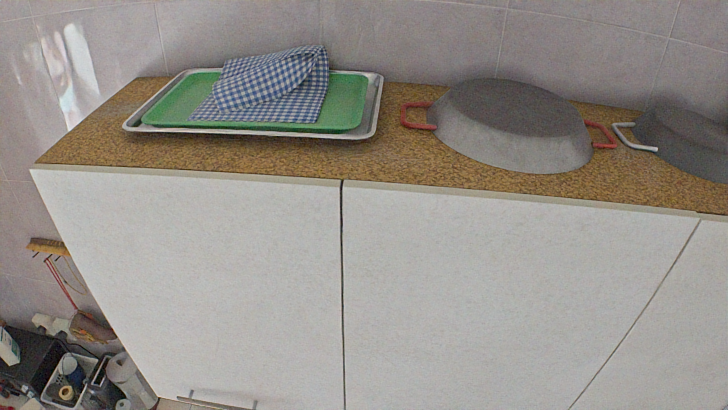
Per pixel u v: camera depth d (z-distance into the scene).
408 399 0.861
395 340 0.726
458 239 0.568
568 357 0.727
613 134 0.682
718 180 0.581
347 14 0.729
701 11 0.632
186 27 0.760
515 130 0.575
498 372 0.770
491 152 0.582
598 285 0.603
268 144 0.607
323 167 0.563
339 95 0.730
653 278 0.585
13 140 0.962
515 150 0.572
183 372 0.891
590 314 0.646
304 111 0.667
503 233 0.555
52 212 0.611
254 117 0.651
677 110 0.695
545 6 0.681
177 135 0.614
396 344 0.733
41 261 1.282
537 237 0.554
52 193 0.584
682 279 0.580
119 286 0.713
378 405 0.889
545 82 0.772
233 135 0.606
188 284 0.684
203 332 0.772
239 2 0.726
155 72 0.825
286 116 0.653
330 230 0.578
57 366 1.505
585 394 0.811
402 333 0.711
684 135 0.611
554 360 0.735
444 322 0.683
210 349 0.809
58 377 1.561
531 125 0.590
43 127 0.930
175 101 0.707
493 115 0.608
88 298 1.382
